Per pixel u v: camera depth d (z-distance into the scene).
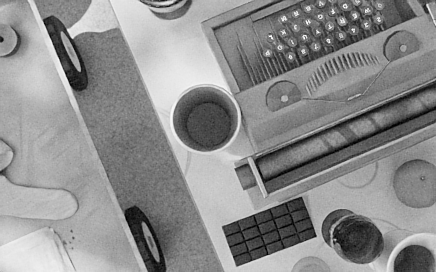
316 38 0.884
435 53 0.810
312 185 0.808
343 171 0.809
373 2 0.894
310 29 0.893
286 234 0.888
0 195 1.389
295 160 0.774
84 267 1.391
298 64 0.882
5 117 1.403
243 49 0.892
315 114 0.815
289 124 0.813
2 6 1.412
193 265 1.628
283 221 0.888
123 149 1.639
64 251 1.388
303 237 0.888
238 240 0.887
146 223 1.573
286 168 0.776
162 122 0.900
